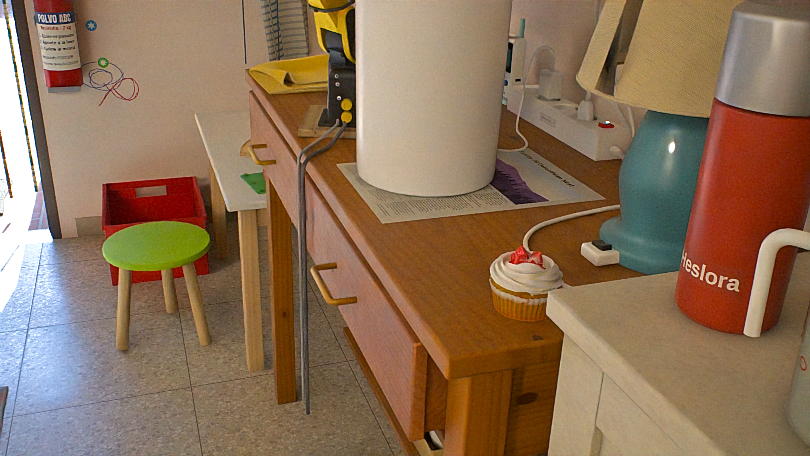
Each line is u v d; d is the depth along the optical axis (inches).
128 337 80.47
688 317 21.59
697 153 29.26
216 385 75.57
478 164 37.81
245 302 74.47
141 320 86.10
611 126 44.02
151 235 80.54
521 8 58.35
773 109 18.36
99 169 102.74
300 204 43.89
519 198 38.02
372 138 37.53
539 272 26.65
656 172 29.82
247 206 69.36
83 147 100.95
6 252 100.24
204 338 81.40
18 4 91.94
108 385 74.96
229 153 81.42
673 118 29.45
